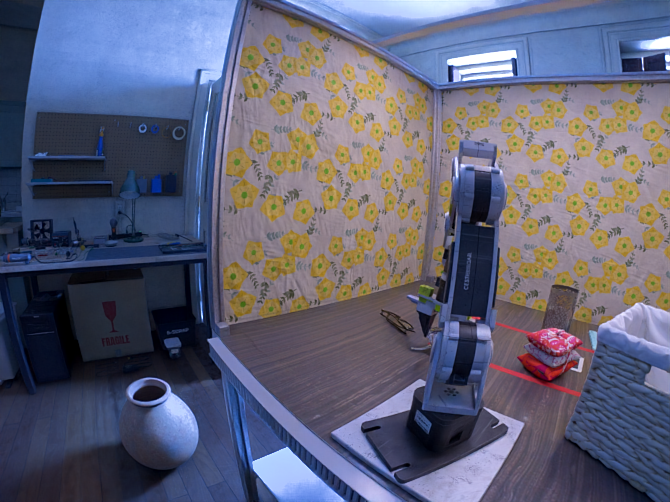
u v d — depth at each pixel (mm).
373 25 2824
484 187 371
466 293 379
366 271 1072
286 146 775
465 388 370
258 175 736
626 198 684
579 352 602
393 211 1123
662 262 595
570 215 849
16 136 1922
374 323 838
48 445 746
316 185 865
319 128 836
